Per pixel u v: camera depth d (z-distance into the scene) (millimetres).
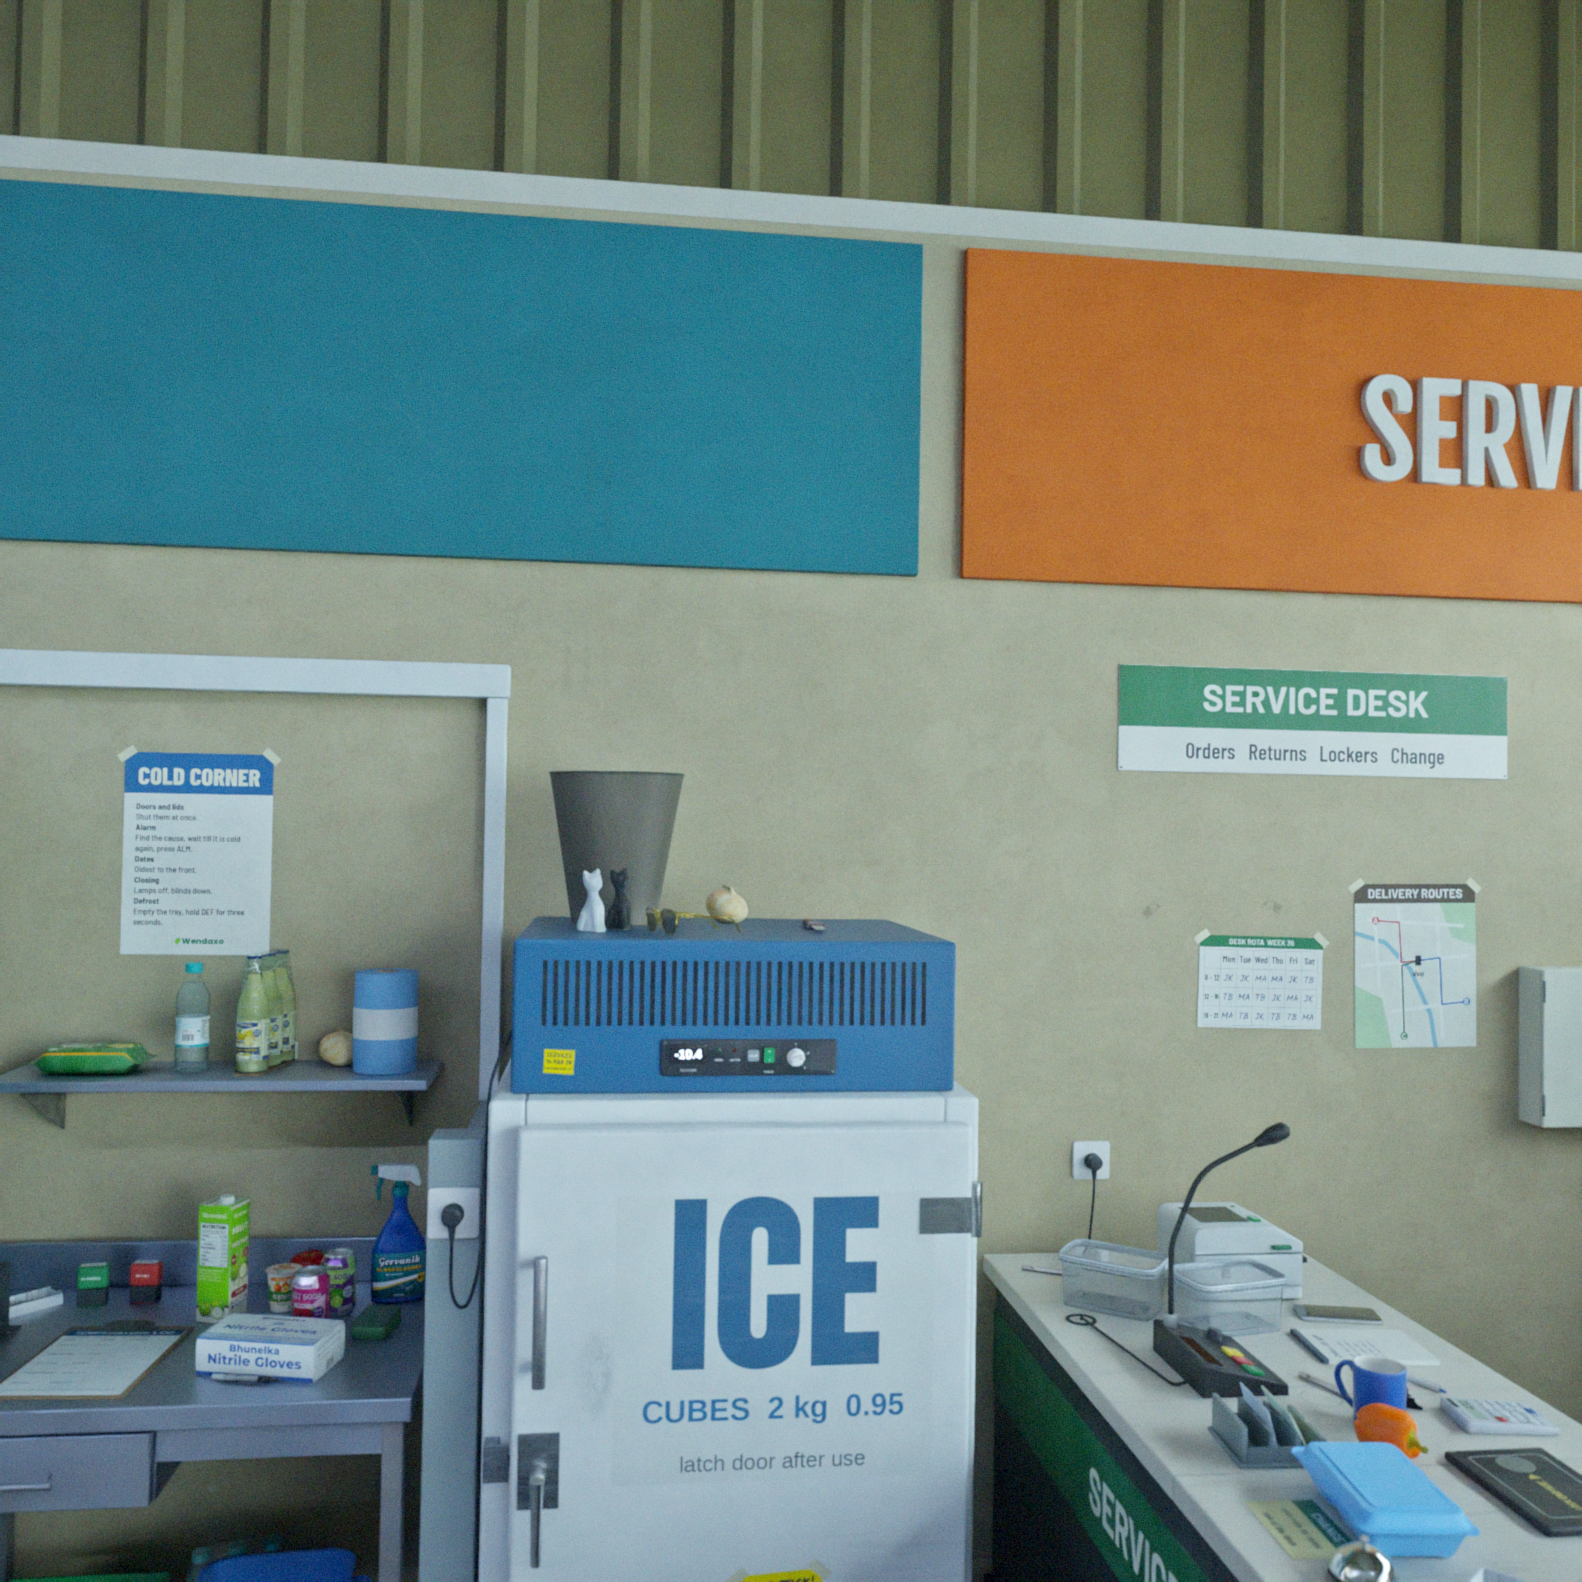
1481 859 3164
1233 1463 2001
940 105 3097
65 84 2869
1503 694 3175
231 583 2833
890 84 3088
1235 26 3193
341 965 2845
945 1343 2214
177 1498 2785
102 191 2788
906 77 3093
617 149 2987
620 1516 2145
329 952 2843
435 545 2856
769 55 3055
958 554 3025
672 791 2636
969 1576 2275
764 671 2967
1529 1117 3123
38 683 2734
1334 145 3218
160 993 2800
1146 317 3058
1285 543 3088
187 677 2769
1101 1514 2310
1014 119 3123
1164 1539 2048
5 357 2759
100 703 2797
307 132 2928
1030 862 3032
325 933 2843
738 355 2943
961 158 3077
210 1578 2479
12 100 2855
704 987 2288
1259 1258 2697
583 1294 2144
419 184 2906
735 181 3012
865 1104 2268
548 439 2889
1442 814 3154
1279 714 3106
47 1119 2769
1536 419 3146
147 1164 2791
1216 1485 1932
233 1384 2270
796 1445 2180
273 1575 2521
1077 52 3124
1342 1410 2193
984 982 3013
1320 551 3098
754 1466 2171
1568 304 3186
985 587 3031
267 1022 2662
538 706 2906
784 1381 2180
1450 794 3158
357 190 2890
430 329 2864
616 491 2905
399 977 2688
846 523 2965
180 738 2815
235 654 2831
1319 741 3117
